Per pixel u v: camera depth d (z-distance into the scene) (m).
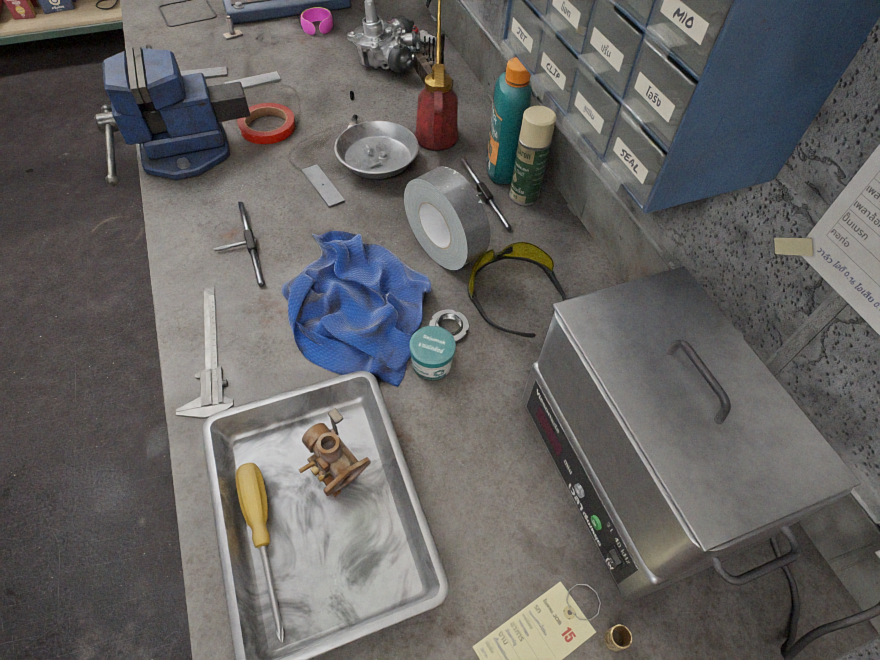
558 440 0.667
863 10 0.444
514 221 0.972
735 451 0.502
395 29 1.196
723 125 0.493
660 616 0.622
